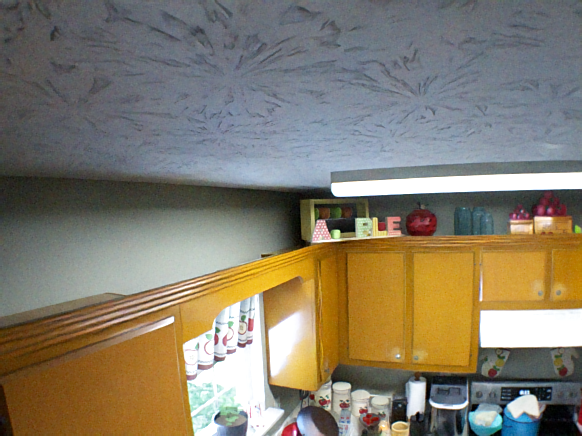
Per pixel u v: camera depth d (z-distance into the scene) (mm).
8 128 386
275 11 206
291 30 233
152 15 196
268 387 2039
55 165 713
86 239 1010
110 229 1096
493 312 1872
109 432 673
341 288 2246
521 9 183
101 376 676
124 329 771
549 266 1749
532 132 551
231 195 1752
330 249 2093
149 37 225
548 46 228
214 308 1093
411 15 209
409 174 1087
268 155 796
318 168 1084
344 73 318
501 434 1878
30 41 197
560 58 246
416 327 2050
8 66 225
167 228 1343
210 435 1644
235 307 1726
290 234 2375
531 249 1790
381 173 1122
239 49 259
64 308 857
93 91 314
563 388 1882
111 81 296
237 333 1770
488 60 272
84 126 435
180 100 374
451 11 199
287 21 220
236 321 1744
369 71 313
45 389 553
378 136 617
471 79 322
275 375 2005
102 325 699
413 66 298
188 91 347
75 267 969
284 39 246
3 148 488
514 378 2092
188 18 206
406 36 240
